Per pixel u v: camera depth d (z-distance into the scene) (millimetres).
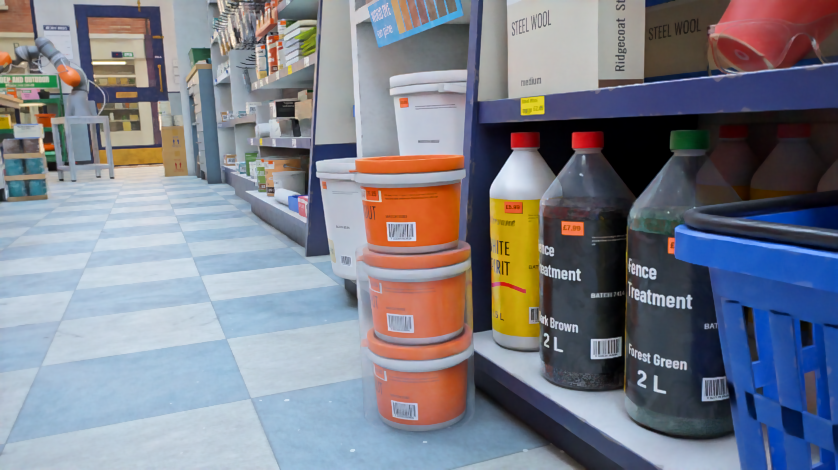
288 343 1156
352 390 937
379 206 765
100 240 2423
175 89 8933
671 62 921
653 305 606
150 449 781
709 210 449
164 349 1149
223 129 4984
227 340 1186
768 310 394
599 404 695
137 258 2031
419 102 1011
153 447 786
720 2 837
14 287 1687
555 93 741
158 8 8718
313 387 953
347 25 1905
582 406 692
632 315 633
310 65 2004
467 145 918
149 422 856
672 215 614
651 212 639
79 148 8582
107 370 1055
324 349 1117
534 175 835
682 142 604
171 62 8868
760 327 470
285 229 2379
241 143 4055
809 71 454
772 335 395
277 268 1801
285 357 1085
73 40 8389
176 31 5970
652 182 1044
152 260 1988
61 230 2737
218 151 5021
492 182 932
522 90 843
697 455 582
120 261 1992
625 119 1007
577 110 701
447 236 779
